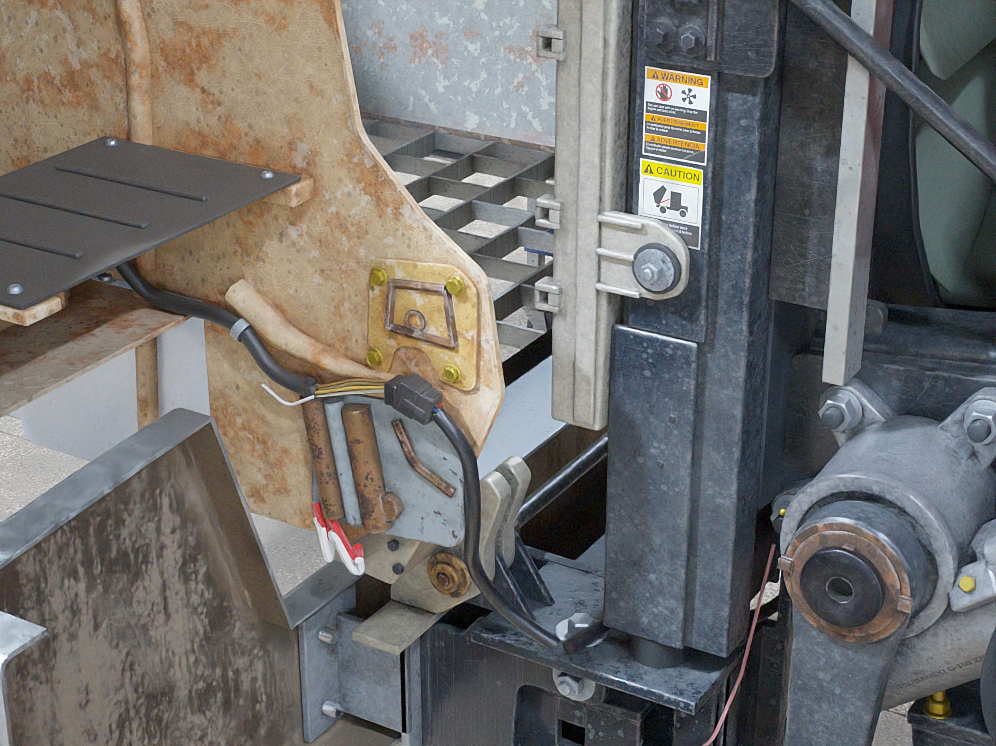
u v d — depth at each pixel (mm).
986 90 1877
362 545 1834
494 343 1647
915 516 1579
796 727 1679
